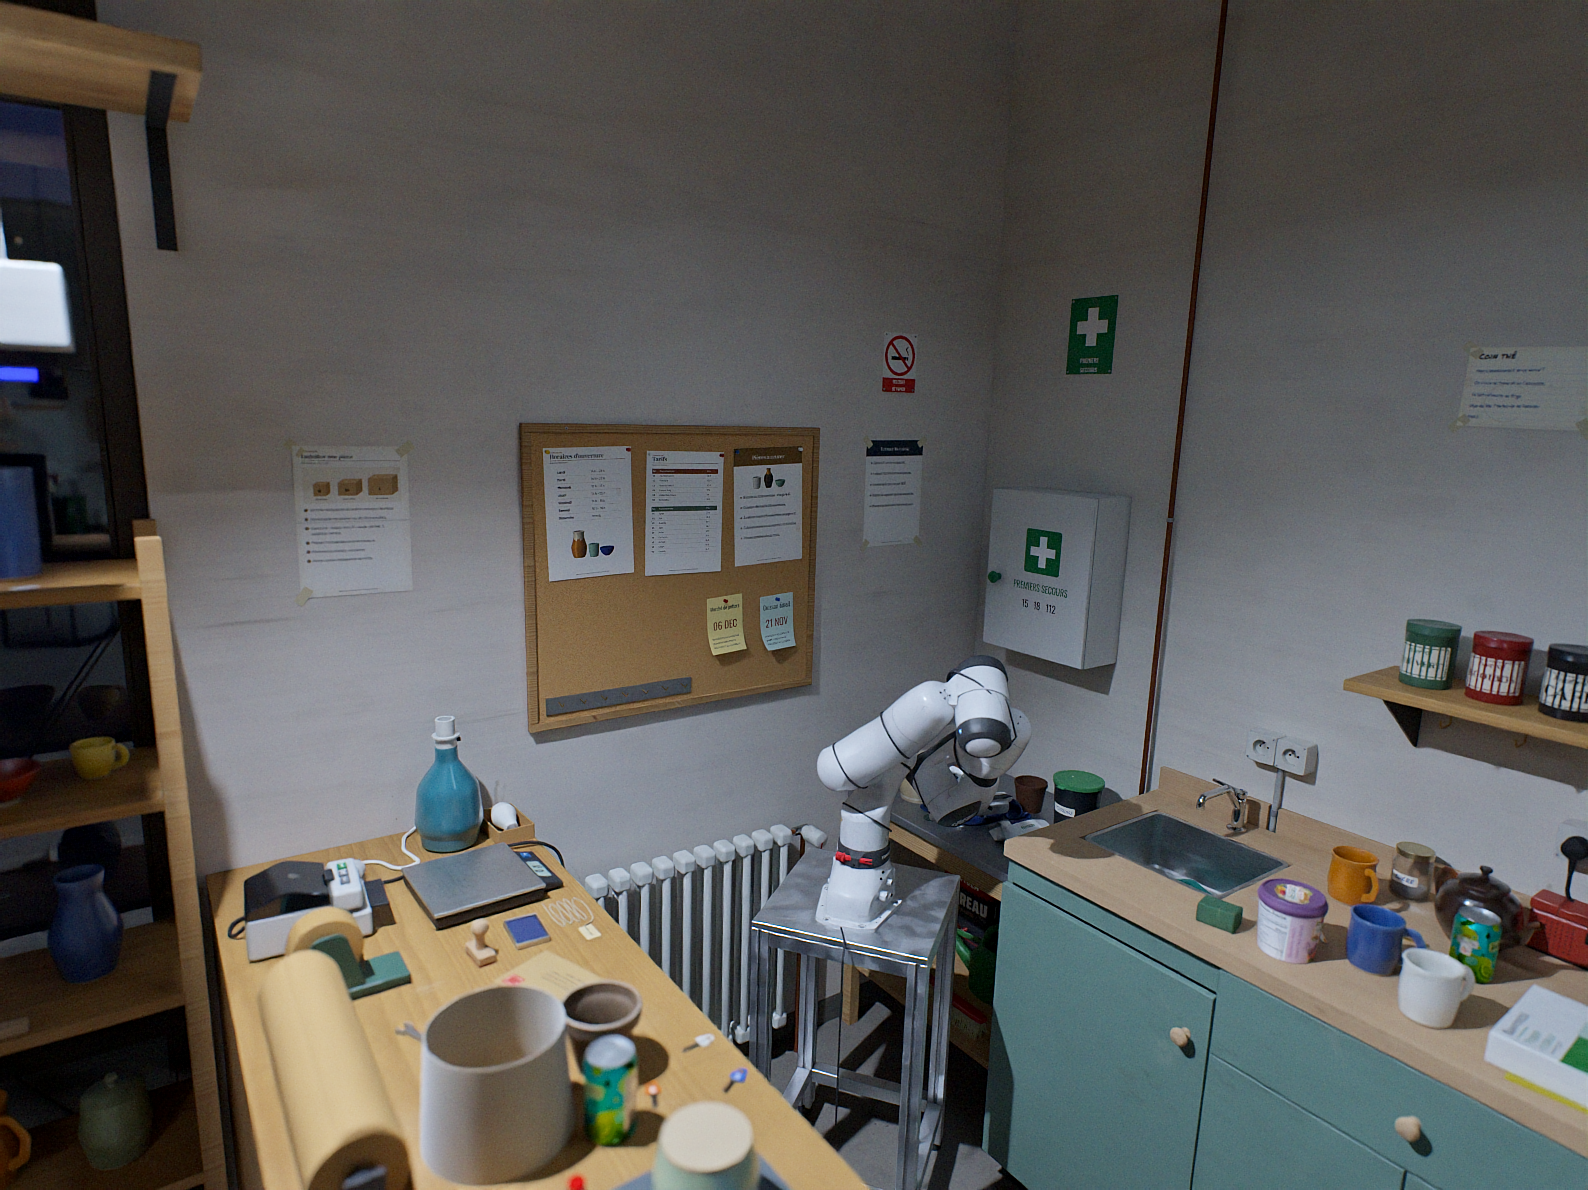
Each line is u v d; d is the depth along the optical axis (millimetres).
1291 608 2171
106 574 1538
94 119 1585
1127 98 2395
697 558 2351
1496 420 1815
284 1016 1194
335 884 1639
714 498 2349
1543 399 1753
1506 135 1764
